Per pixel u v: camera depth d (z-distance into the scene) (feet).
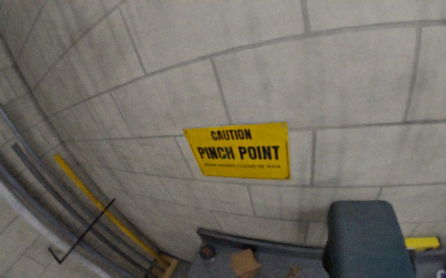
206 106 1.451
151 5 1.103
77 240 2.867
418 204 1.155
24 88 2.672
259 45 1.036
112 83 1.706
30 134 2.793
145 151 2.178
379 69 0.824
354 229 0.775
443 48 0.587
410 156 0.992
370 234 0.714
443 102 0.718
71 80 1.972
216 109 1.432
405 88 0.803
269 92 1.190
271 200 1.839
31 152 2.537
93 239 3.800
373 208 0.820
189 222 3.017
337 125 1.124
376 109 0.951
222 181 1.943
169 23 1.146
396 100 0.864
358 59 0.850
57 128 3.134
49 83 2.267
